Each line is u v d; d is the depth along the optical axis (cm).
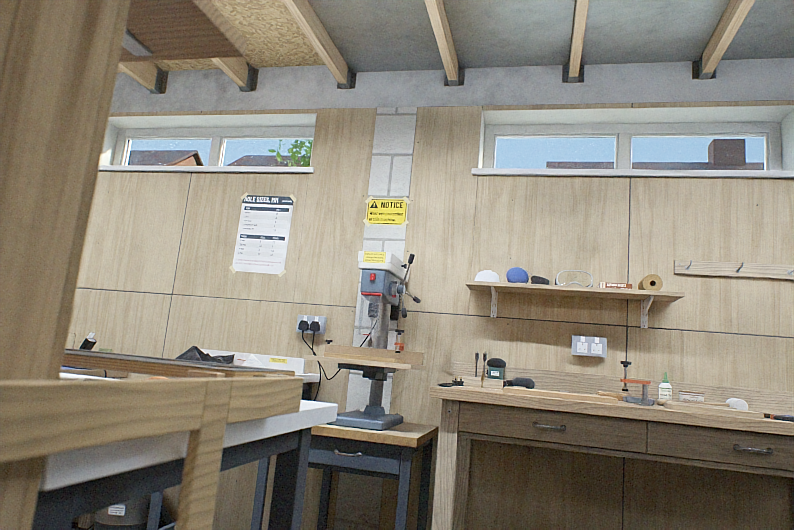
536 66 284.6
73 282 40.6
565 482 246.4
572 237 265.1
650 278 239.0
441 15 239.4
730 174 252.0
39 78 36.9
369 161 295.7
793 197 246.8
